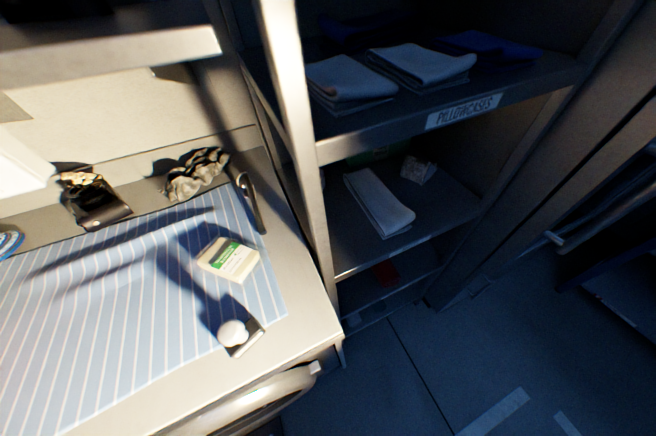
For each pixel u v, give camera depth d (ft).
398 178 2.280
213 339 1.101
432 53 1.108
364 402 3.220
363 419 3.102
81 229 1.650
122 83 1.569
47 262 1.466
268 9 0.458
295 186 2.286
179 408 0.937
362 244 1.774
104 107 1.616
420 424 3.037
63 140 1.646
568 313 3.847
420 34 1.669
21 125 1.503
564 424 2.960
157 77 0.787
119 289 1.307
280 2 0.459
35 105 1.468
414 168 2.148
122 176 1.933
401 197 2.098
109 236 1.584
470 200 2.024
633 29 1.007
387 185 2.219
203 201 1.773
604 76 1.134
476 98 0.919
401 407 3.162
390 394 3.263
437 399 3.198
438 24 1.856
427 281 3.342
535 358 3.453
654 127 1.052
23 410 0.959
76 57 0.600
